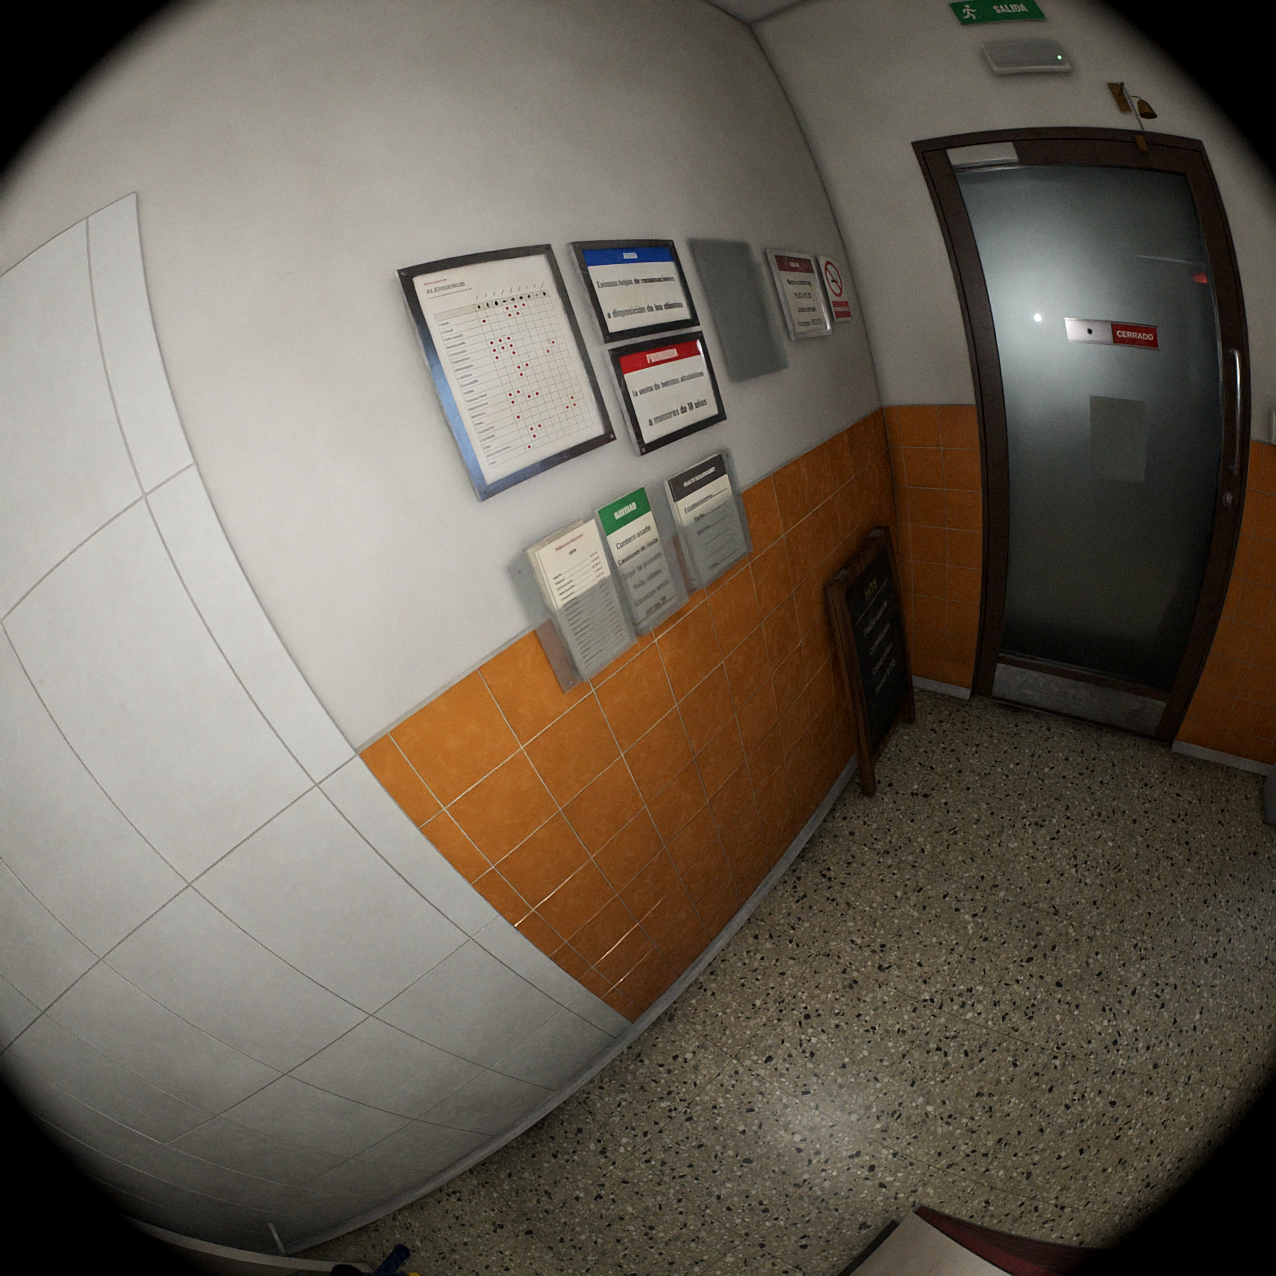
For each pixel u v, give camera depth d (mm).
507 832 706
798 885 1361
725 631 989
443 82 354
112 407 252
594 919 882
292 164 290
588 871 844
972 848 1207
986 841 1202
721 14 608
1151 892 716
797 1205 498
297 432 423
